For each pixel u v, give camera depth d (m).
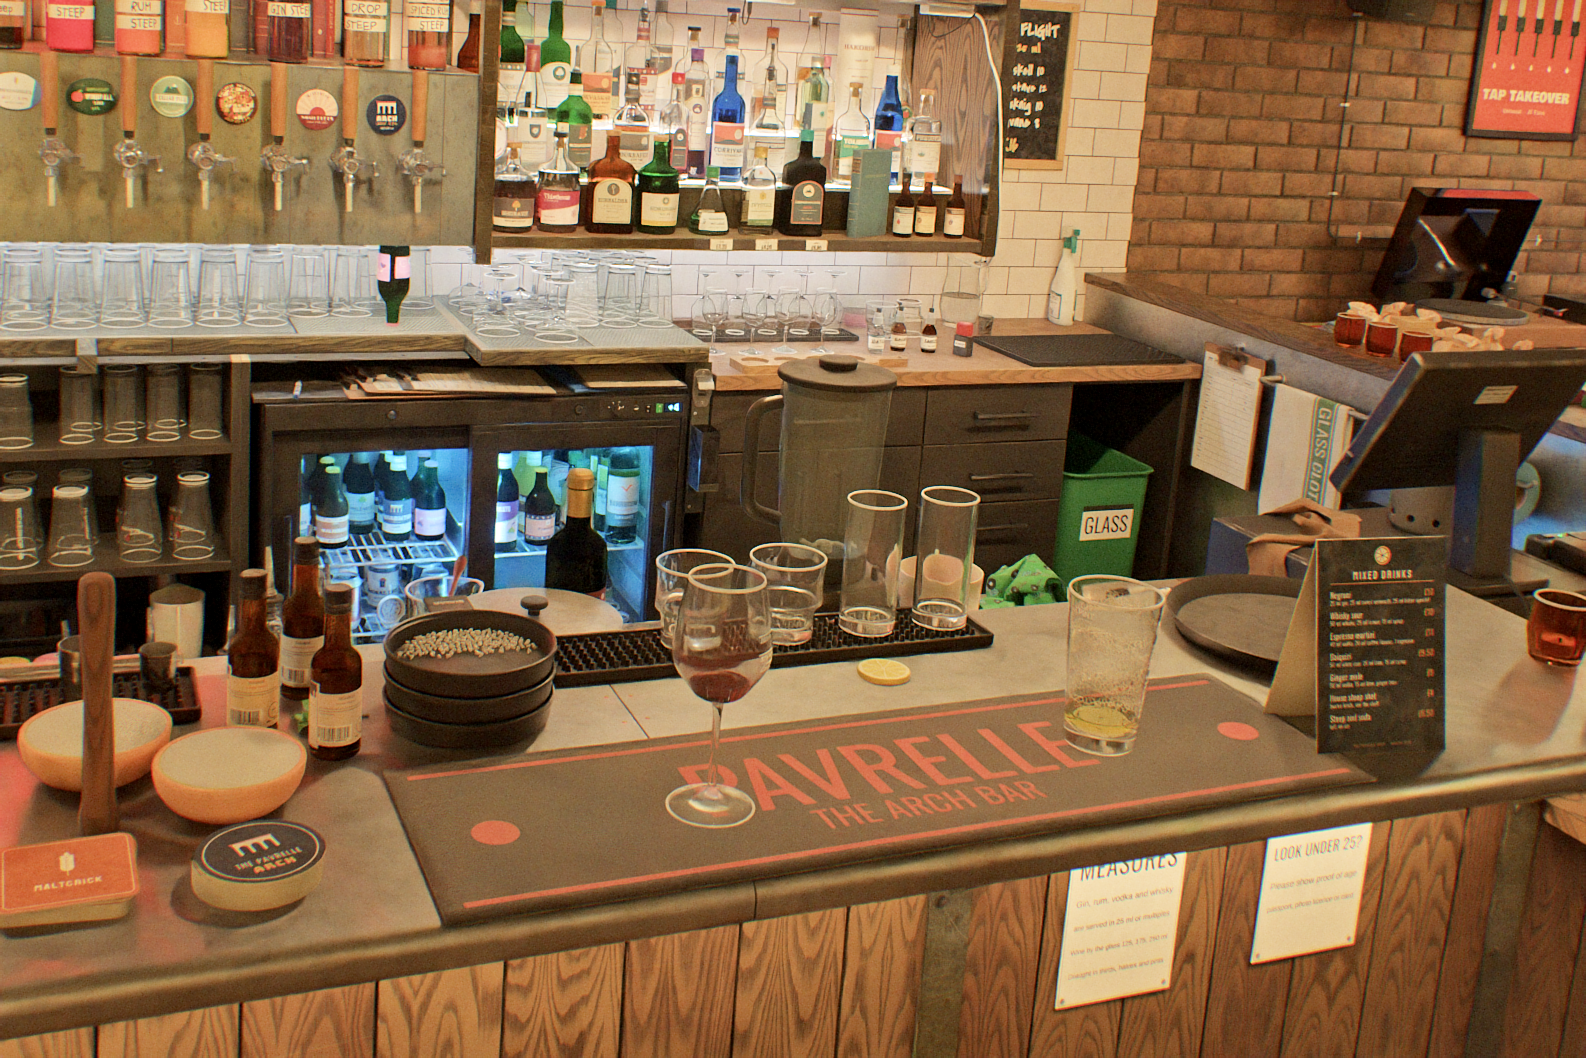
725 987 1.610
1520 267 5.257
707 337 3.943
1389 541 1.610
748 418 1.926
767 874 1.295
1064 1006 1.778
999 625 1.873
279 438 3.342
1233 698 1.702
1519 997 2.066
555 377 3.637
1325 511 2.636
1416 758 1.600
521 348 3.434
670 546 3.688
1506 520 2.368
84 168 3.158
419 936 1.191
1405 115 4.950
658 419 3.618
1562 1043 2.118
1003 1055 1.763
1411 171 5.005
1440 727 1.624
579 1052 1.563
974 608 2.149
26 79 3.080
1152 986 1.821
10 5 3.070
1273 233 4.856
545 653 1.568
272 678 1.453
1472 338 3.752
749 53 4.119
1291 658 1.645
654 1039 1.591
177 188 3.229
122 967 1.121
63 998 1.098
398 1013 1.482
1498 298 4.972
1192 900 1.820
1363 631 1.600
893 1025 1.699
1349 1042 1.965
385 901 1.224
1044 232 4.556
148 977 1.120
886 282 4.402
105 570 3.297
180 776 1.302
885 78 4.275
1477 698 1.760
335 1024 1.462
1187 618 1.924
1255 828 1.474
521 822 1.348
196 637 3.477
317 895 1.225
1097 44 4.494
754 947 1.614
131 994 1.113
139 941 1.152
